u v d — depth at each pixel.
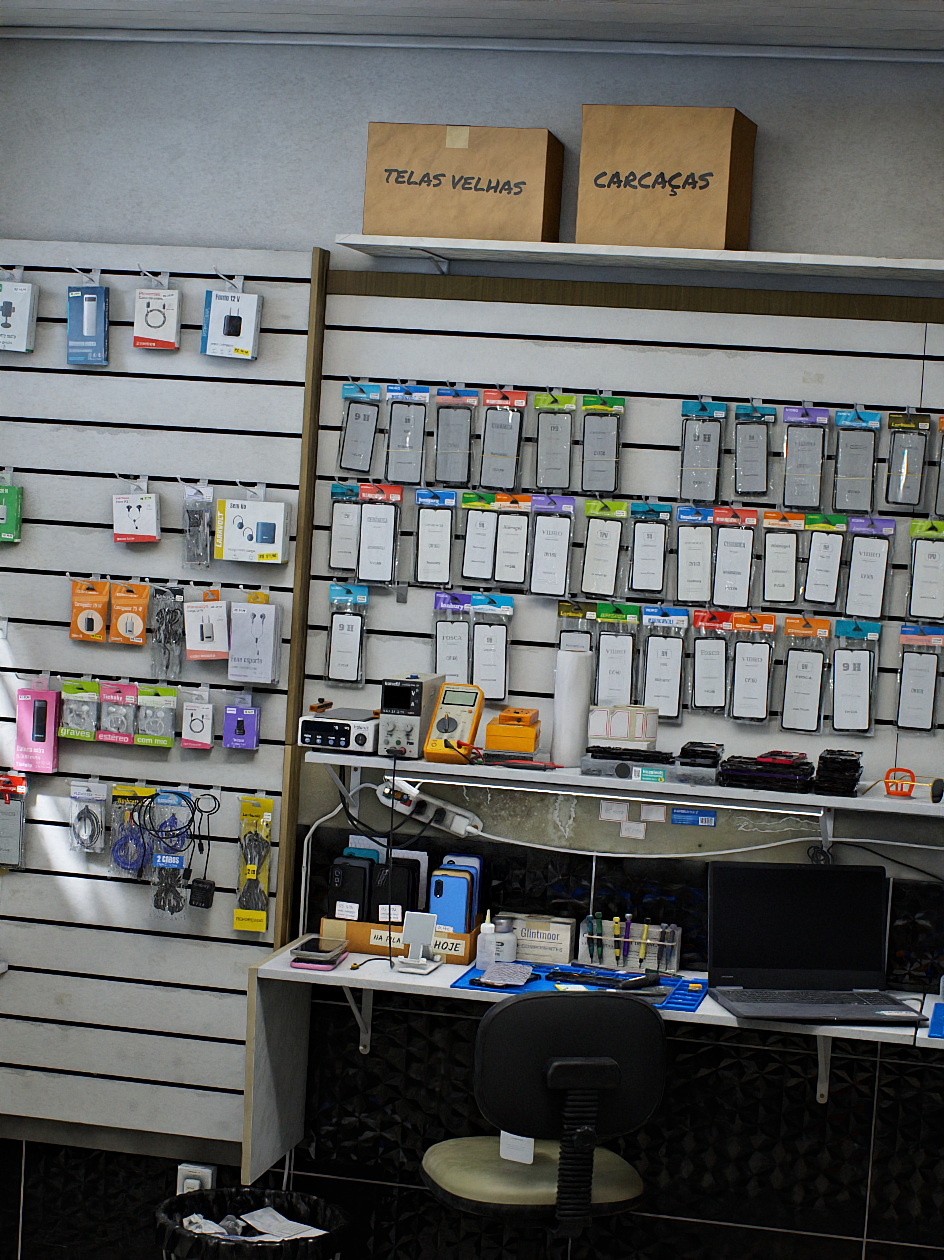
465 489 5.376
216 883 5.466
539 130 5.053
